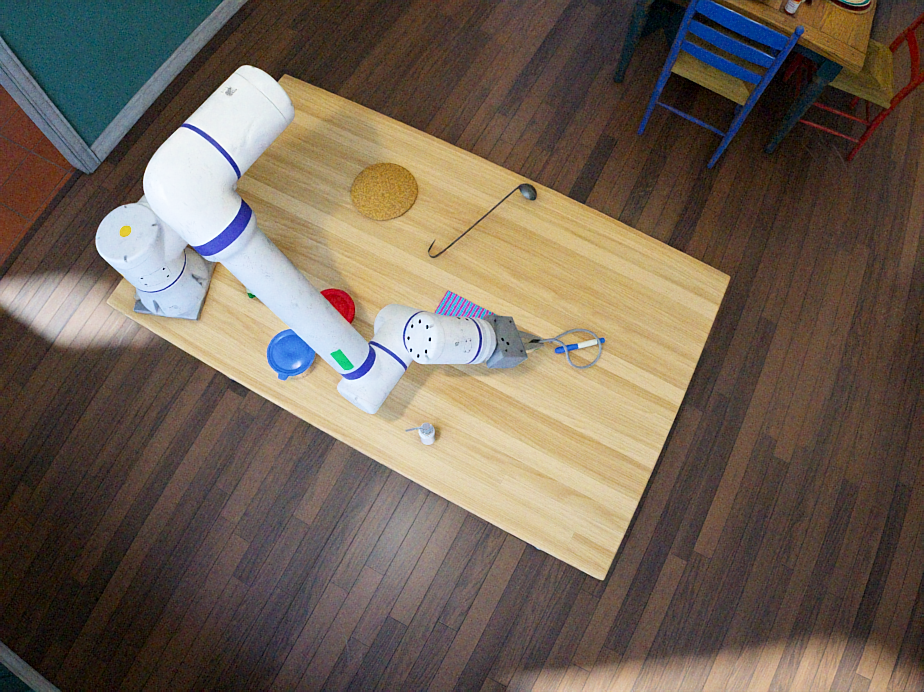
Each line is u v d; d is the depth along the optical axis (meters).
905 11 3.259
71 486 2.251
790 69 2.900
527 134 2.818
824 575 2.203
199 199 0.863
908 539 2.247
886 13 3.237
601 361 1.561
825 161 2.830
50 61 2.204
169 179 0.835
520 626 2.138
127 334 2.460
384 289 1.612
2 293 2.510
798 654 2.107
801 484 2.318
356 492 2.280
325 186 1.711
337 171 1.728
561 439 1.494
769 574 2.205
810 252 2.658
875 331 2.540
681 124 2.866
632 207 2.703
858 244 2.681
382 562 2.200
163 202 0.849
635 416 1.516
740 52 2.151
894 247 2.685
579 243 1.669
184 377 2.407
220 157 0.865
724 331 2.521
